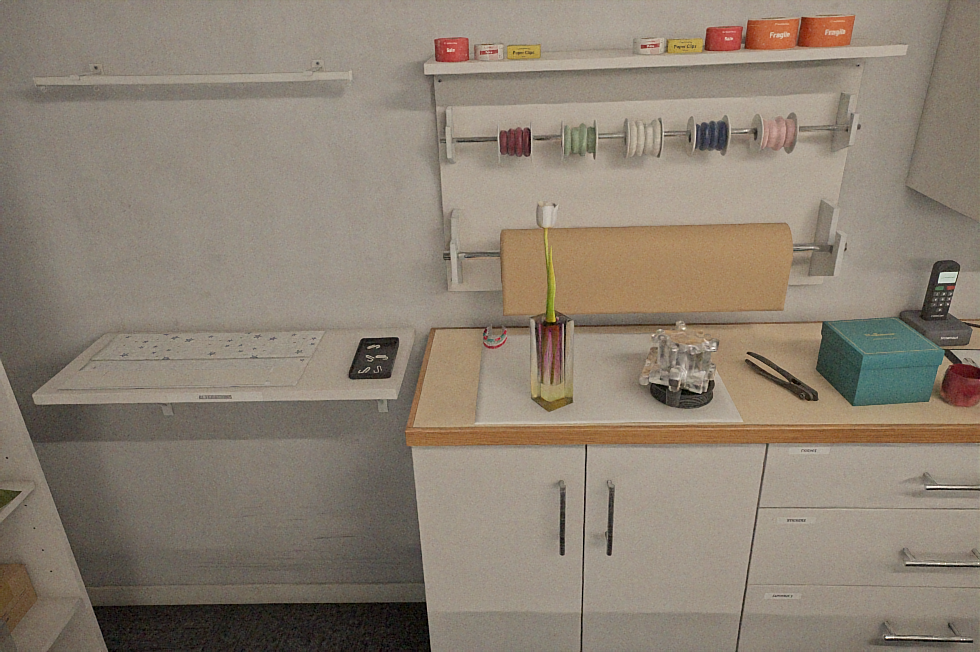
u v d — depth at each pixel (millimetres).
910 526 1421
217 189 1611
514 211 1593
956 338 1554
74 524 2046
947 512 1403
